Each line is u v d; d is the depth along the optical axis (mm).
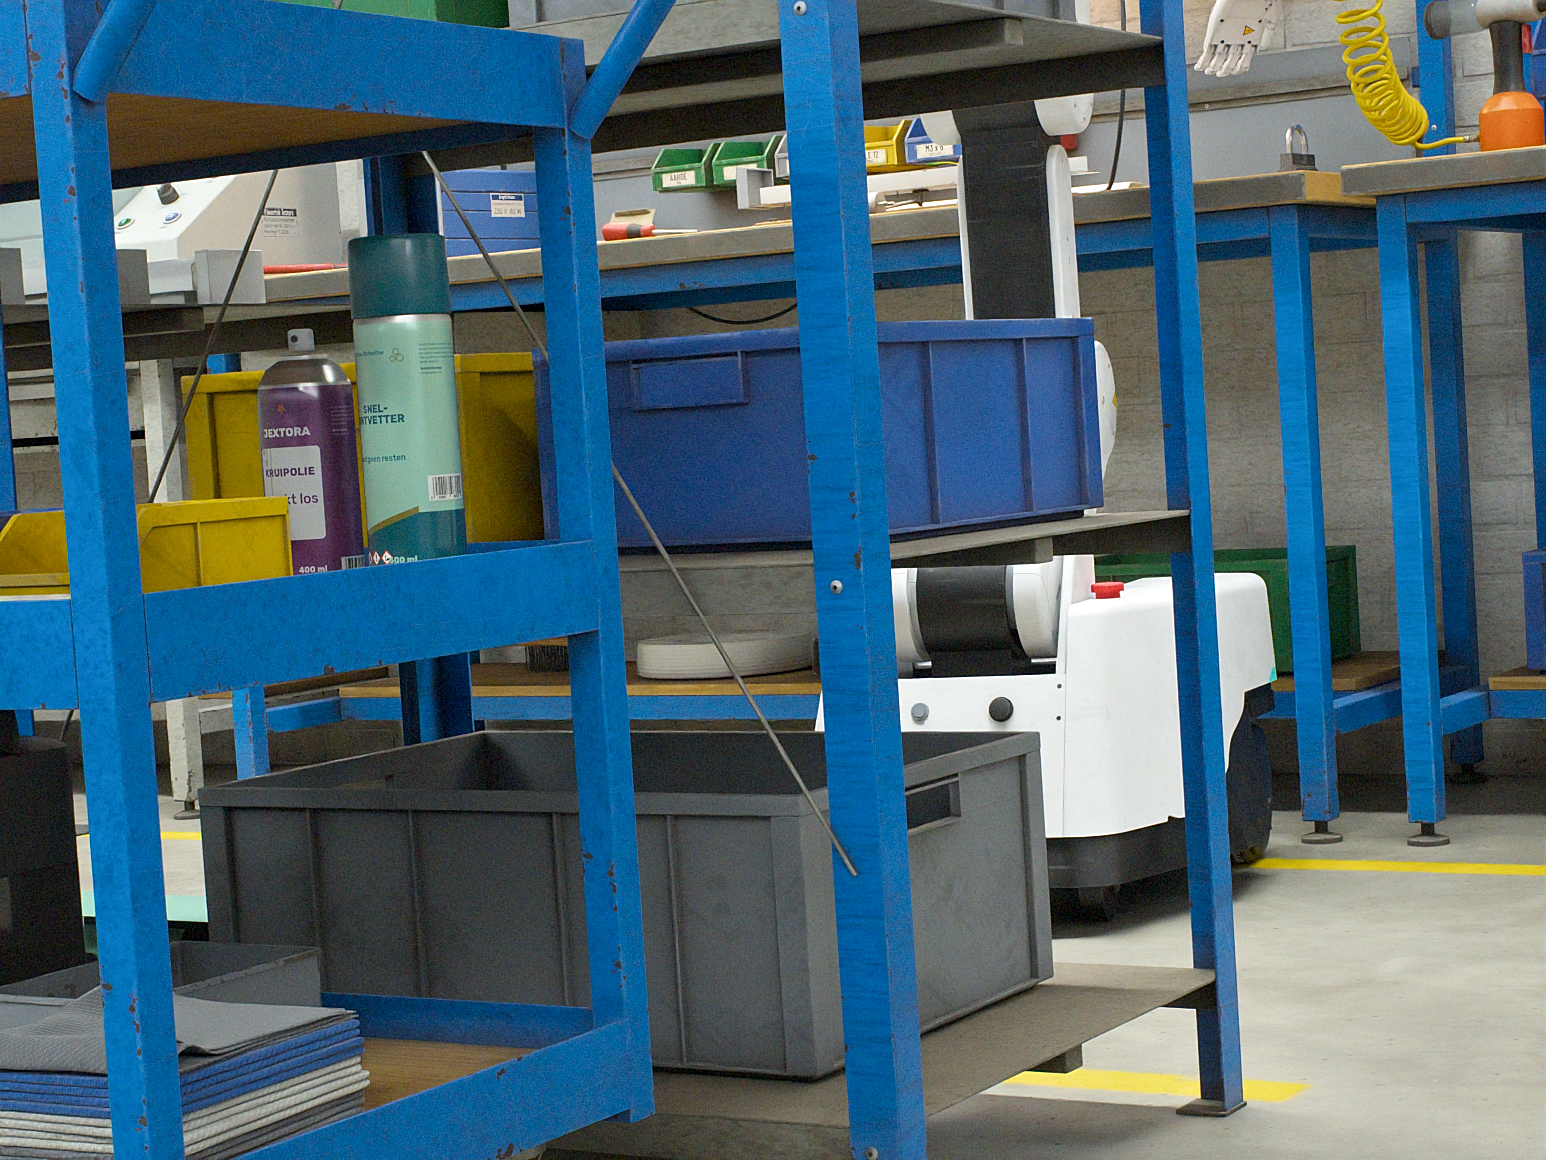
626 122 2892
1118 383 4964
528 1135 1931
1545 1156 2412
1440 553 4609
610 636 2021
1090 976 2648
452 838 2455
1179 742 3642
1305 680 4099
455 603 1880
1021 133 3852
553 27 2211
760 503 2343
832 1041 2302
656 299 5315
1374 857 3962
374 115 1970
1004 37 2333
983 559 2380
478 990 2454
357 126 2033
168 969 1657
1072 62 2643
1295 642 4102
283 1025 1851
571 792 2383
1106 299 4965
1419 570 4003
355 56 1811
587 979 2395
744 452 2347
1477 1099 2615
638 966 2040
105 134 1631
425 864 2471
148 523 1713
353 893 2514
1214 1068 2655
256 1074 1809
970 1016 2509
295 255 5445
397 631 1832
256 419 2603
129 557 1639
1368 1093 2662
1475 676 4615
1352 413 4759
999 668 3630
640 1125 2251
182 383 2632
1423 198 3958
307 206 5476
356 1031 1896
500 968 2440
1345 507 4778
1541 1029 2874
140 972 1639
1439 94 4566
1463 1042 2839
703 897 2331
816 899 2287
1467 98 4621
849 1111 2150
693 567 2186
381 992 2507
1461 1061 2762
